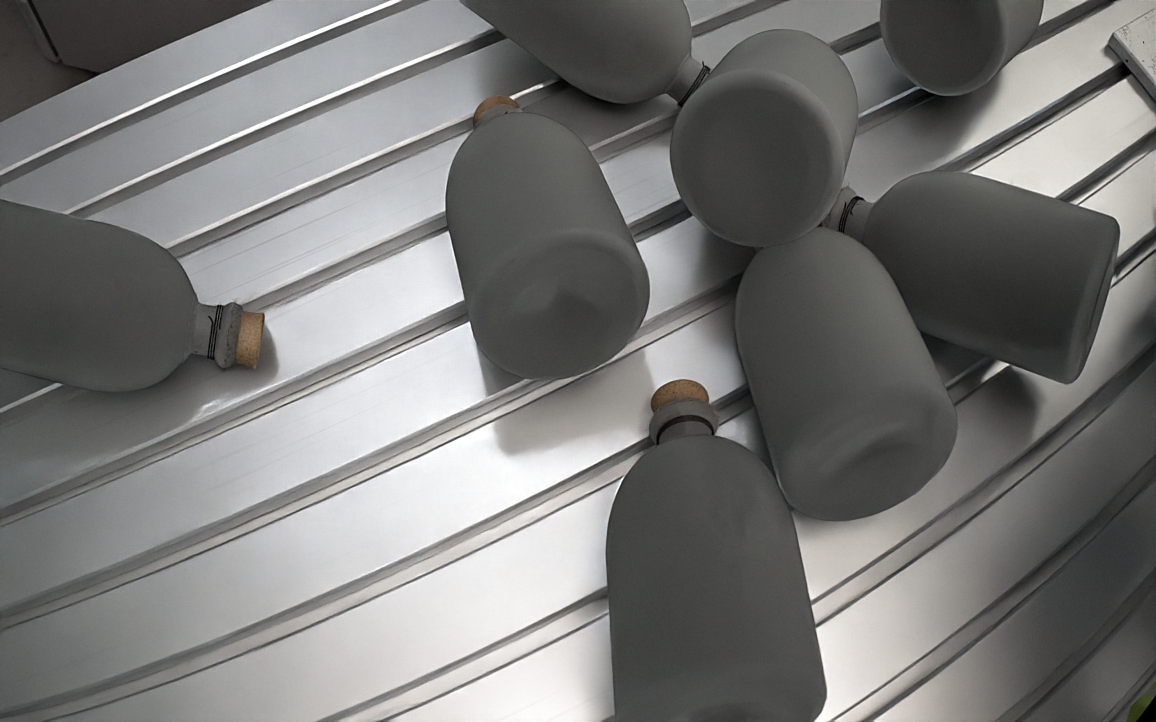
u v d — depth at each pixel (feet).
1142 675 1.051
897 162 1.577
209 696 1.148
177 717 1.128
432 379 1.398
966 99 1.647
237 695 1.150
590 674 1.163
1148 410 1.300
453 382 1.395
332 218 1.554
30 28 4.859
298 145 1.636
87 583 1.250
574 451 1.332
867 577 1.247
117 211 1.575
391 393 1.388
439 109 1.666
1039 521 1.227
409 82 1.702
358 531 1.277
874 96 1.655
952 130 1.610
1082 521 1.218
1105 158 1.568
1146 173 1.546
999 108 1.634
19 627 1.184
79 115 1.695
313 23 1.790
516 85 1.689
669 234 1.517
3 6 5.502
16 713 1.127
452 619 1.209
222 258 1.519
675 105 1.655
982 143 1.594
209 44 1.774
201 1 4.165
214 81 1.742
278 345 1.434
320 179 1.600
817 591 1.206
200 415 1.374
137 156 1.637
